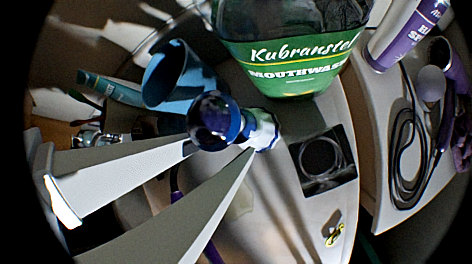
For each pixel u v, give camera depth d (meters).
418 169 0.087
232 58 0.190
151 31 0.126
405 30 0.052
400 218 0.080
